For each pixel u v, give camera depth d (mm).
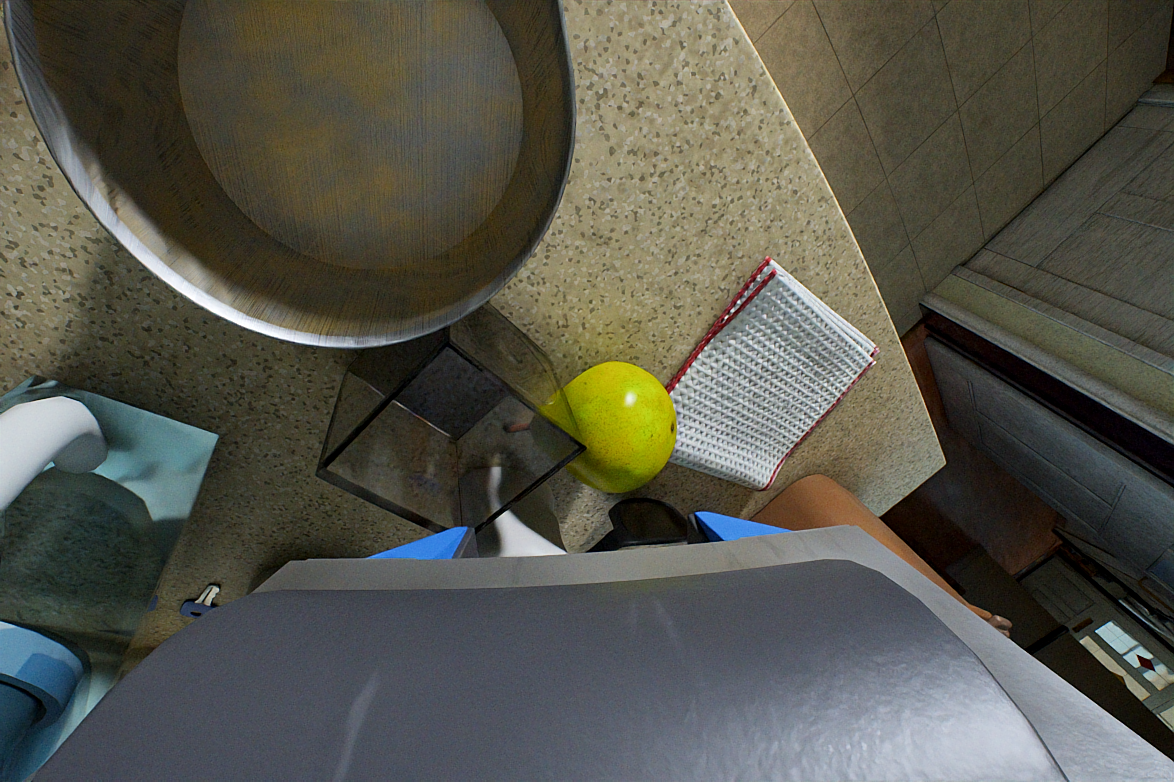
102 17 94
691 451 311
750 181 216
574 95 118
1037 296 1315
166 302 173
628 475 218
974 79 1114
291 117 147
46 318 161
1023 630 3401
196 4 120
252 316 133
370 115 154
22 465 102
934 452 453
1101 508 1396
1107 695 2855
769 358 286
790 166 216
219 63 131
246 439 224
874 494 467
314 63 139
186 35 124
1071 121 1286
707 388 286
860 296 283
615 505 329
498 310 223
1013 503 3542
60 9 83
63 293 158
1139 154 1245
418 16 140
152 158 121
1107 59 1175
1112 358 1099
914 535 3146
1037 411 1344
